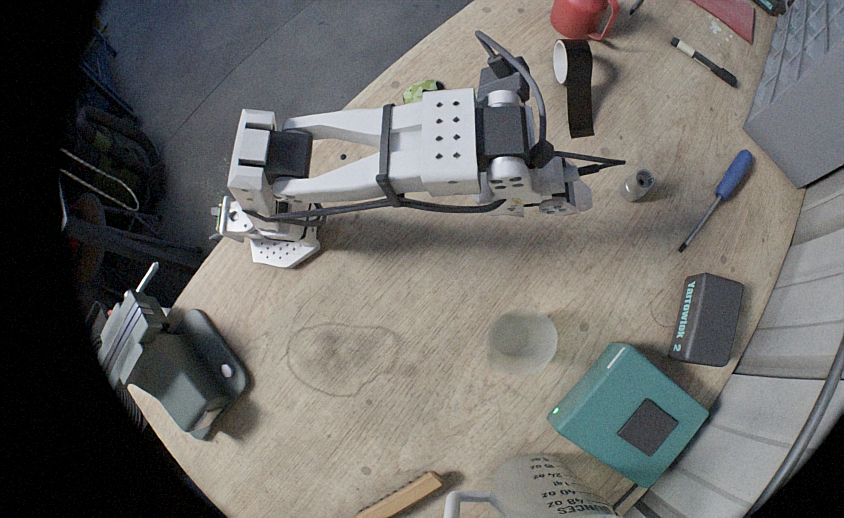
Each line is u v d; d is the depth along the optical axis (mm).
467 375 390
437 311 412
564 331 412
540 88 513
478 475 347
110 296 961
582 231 452
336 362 382
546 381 391
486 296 421
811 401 224
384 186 204
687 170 489
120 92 1459
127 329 248
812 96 369
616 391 336
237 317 385
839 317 265
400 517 317
